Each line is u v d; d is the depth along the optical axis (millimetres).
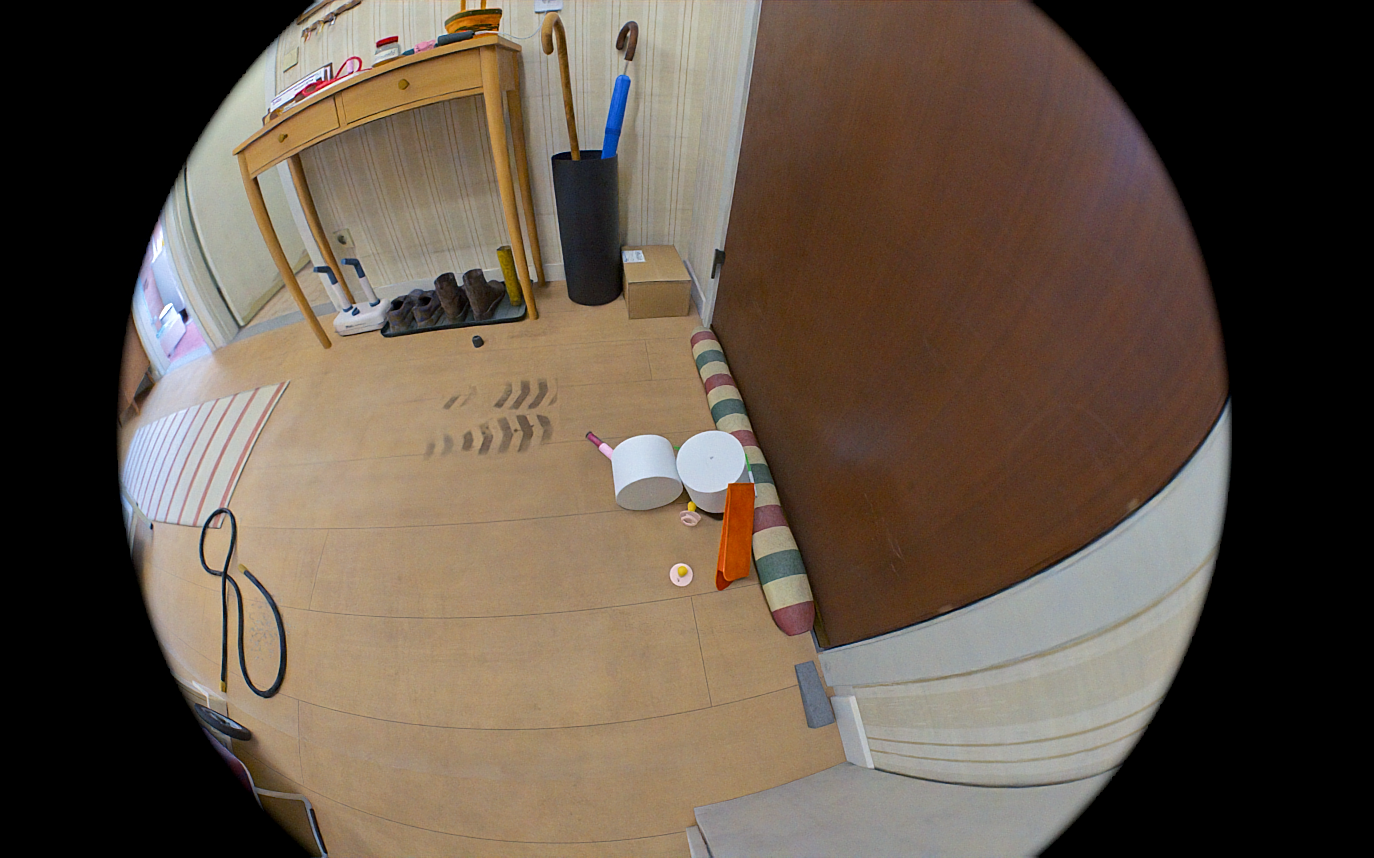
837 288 455
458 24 456
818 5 305
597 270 1083
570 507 701
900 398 364
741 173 715
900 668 344
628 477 620
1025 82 123
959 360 279
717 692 505
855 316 426
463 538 635
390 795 314
